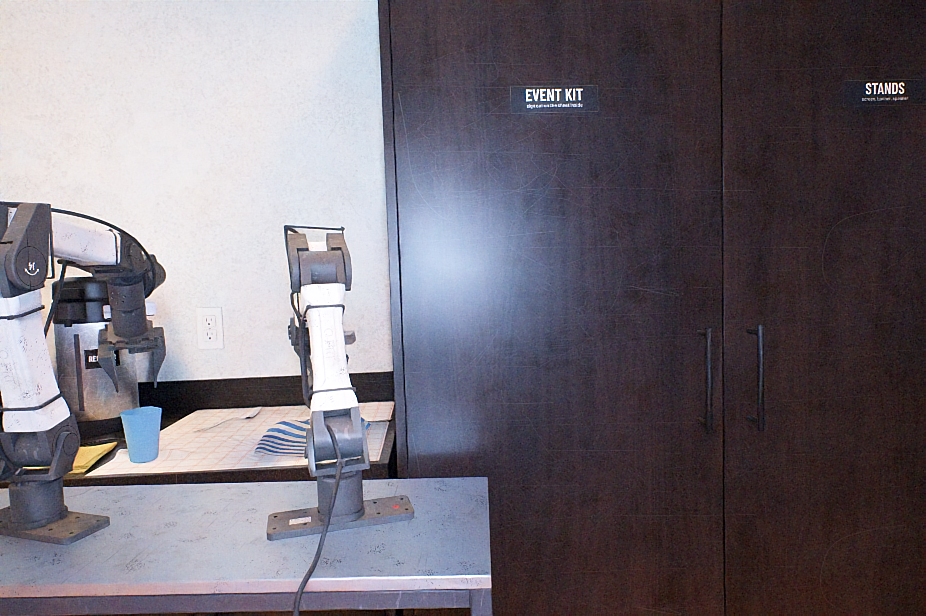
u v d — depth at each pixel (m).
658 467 1.079
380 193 1.612
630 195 1.045
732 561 1.097
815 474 1.095
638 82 1.033
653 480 1.080
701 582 1.097
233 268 1.605
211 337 1.606
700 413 1.076
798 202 1.061
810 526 1.101
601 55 1.026
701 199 1.052
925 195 1.072
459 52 1.014
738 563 1.098
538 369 1.056
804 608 1.111
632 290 1.055
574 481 1.072
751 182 1.054
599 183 1.040
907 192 1.070
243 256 1.604
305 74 1.582
